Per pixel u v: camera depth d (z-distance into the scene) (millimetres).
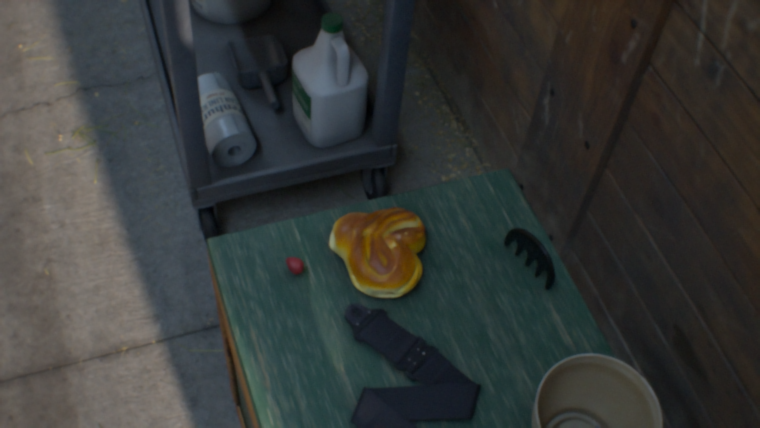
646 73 1353
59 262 1798
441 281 1188
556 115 1646
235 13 2009
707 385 1383
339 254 1187
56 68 2168
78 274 1784
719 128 1206
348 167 1785
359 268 1146
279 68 1871
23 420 1568
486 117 2024
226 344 1349
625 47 1358
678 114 1296
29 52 2200
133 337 1704
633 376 1005
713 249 1290
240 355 1091
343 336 1122
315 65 1679
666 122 1333
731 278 1261
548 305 1178
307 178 1765
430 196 1281
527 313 1167
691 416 1452
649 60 1337
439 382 1083
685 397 1459
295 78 1739
